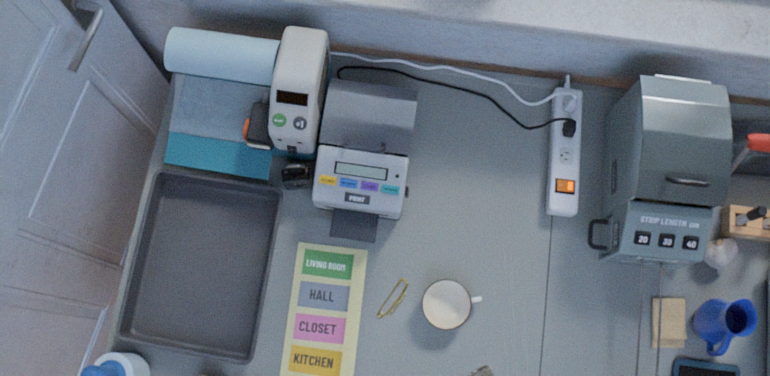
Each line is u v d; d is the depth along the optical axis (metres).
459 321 1.248
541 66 1.493
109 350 1.251
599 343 1.250
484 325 1.268
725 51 1.220
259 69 1.277
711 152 1.156
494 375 1.231
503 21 1.248
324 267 1.312
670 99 1.198
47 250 1.380
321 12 1.414
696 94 1.205
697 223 1.180
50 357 1.498
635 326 1.260
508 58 1.480
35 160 1.260
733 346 1.238
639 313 1.198
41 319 1.420
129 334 1.251
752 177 1.350
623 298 1.282
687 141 1.162
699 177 1.149
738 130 1.407
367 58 1.488
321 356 1.246
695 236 1.183
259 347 1.255
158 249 1.325
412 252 1.325
